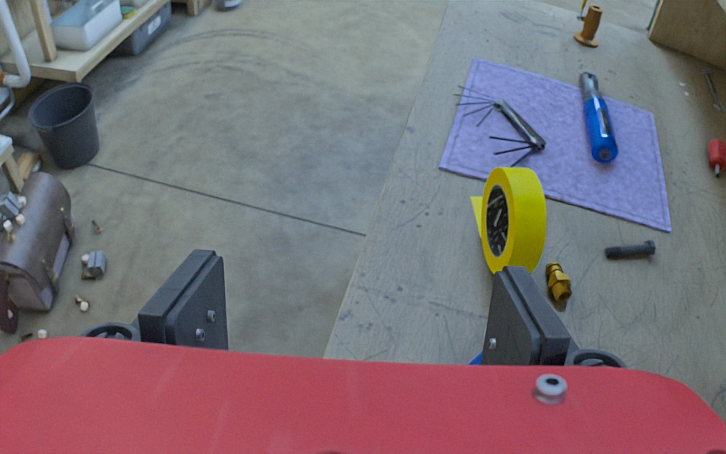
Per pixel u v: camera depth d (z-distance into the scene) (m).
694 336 0.561
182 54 2.486
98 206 1.815
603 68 0.945
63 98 1.925
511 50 0.947
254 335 1.536
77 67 1.889
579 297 0.594
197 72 2.383
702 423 0.050
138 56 2.472
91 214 1.788
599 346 0.551
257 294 1.629
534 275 0.612
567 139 0.777
